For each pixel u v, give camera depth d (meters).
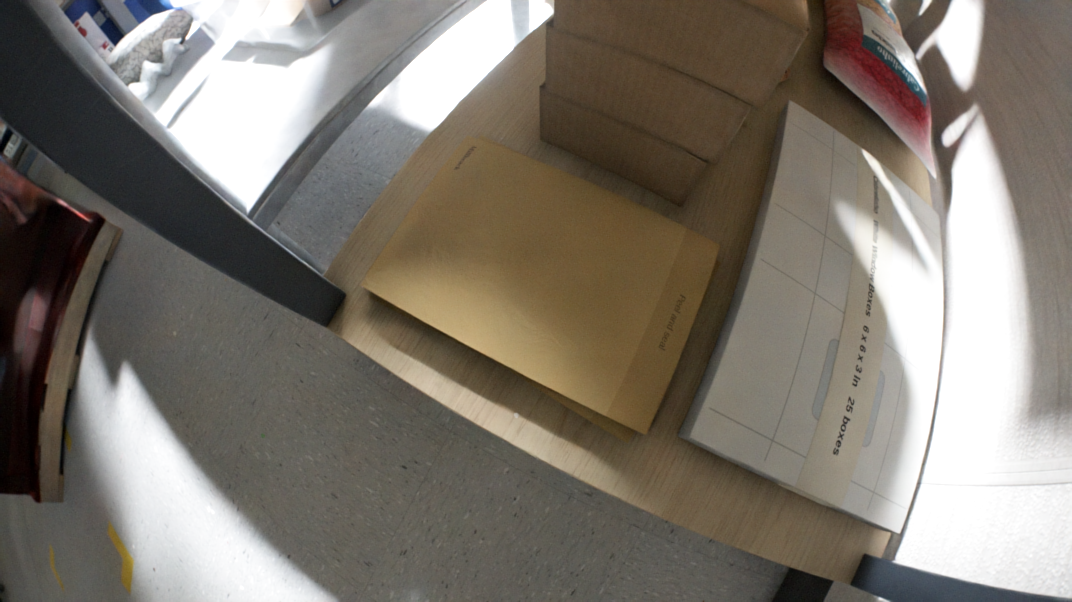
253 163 0.328
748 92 0.213
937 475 0.268
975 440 0.229
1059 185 0.132
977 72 0.278
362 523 0.465
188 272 0.575
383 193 0.371
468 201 0.339
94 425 0.469
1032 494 0.117
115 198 0.097
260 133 0.342
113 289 0.568
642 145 0.317
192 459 0.474
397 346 0.326
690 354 0.325
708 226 0.361
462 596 0.439
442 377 0.319
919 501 0.278
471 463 0.494
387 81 0.397
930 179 0.444
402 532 0.464
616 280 0.317
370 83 0.374
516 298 0.313
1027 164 0.191
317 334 0.541
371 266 0.334
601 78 0.269
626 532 0.467
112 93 0.114
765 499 0.287
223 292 0.562
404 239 0.331
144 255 0.591
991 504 0.167
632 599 0.438
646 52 0.225
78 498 0.404
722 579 0.441
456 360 0.323
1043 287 0.168
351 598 0.429
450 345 0.327
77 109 0.055
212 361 0.526
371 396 0.517
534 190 0.342
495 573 0.450
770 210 0.335
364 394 0.517
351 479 0.482
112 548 0.386
